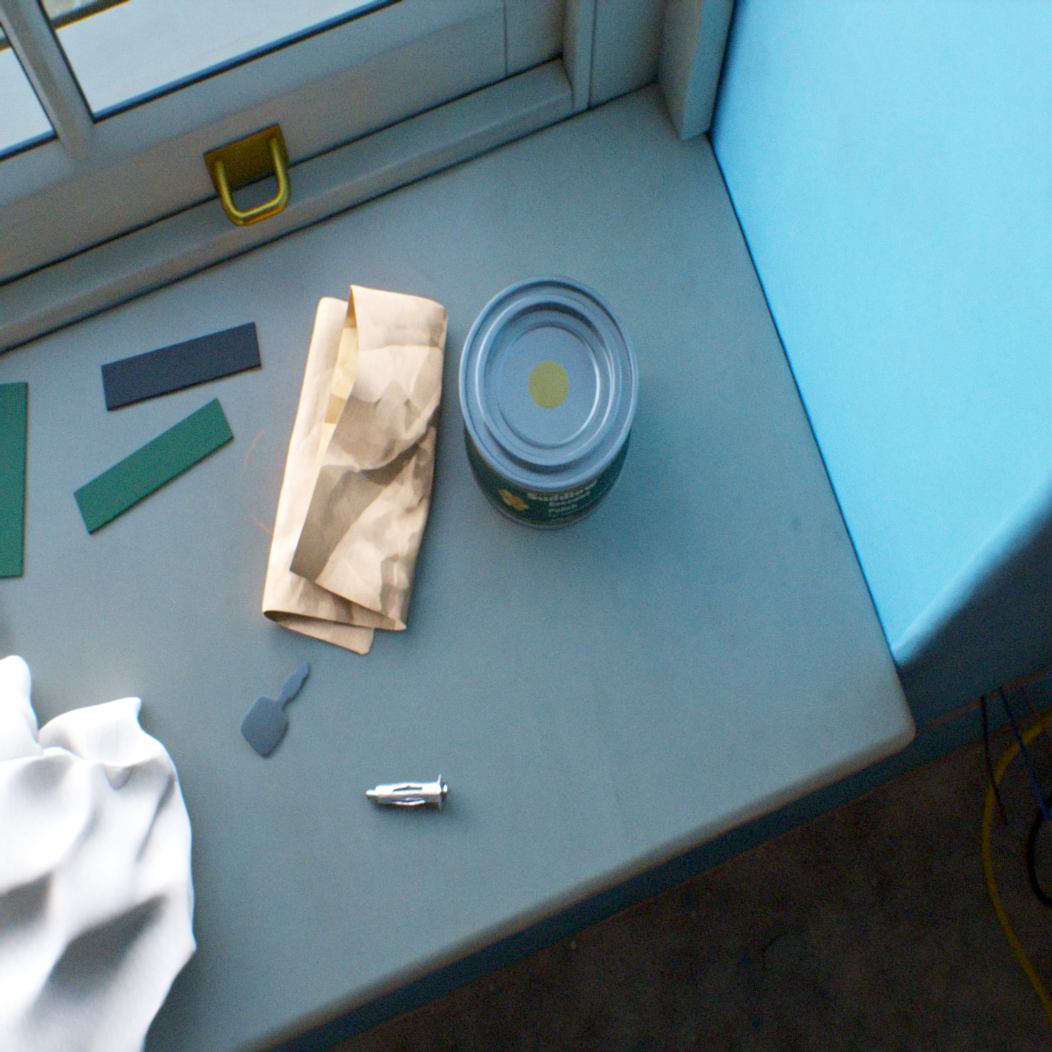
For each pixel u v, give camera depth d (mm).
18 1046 676
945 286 600
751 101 782
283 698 780
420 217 856
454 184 862
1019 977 1552
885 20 590
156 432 823
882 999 1547
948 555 675
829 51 657
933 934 1564
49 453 821
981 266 563
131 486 812
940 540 680
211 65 785
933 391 642
